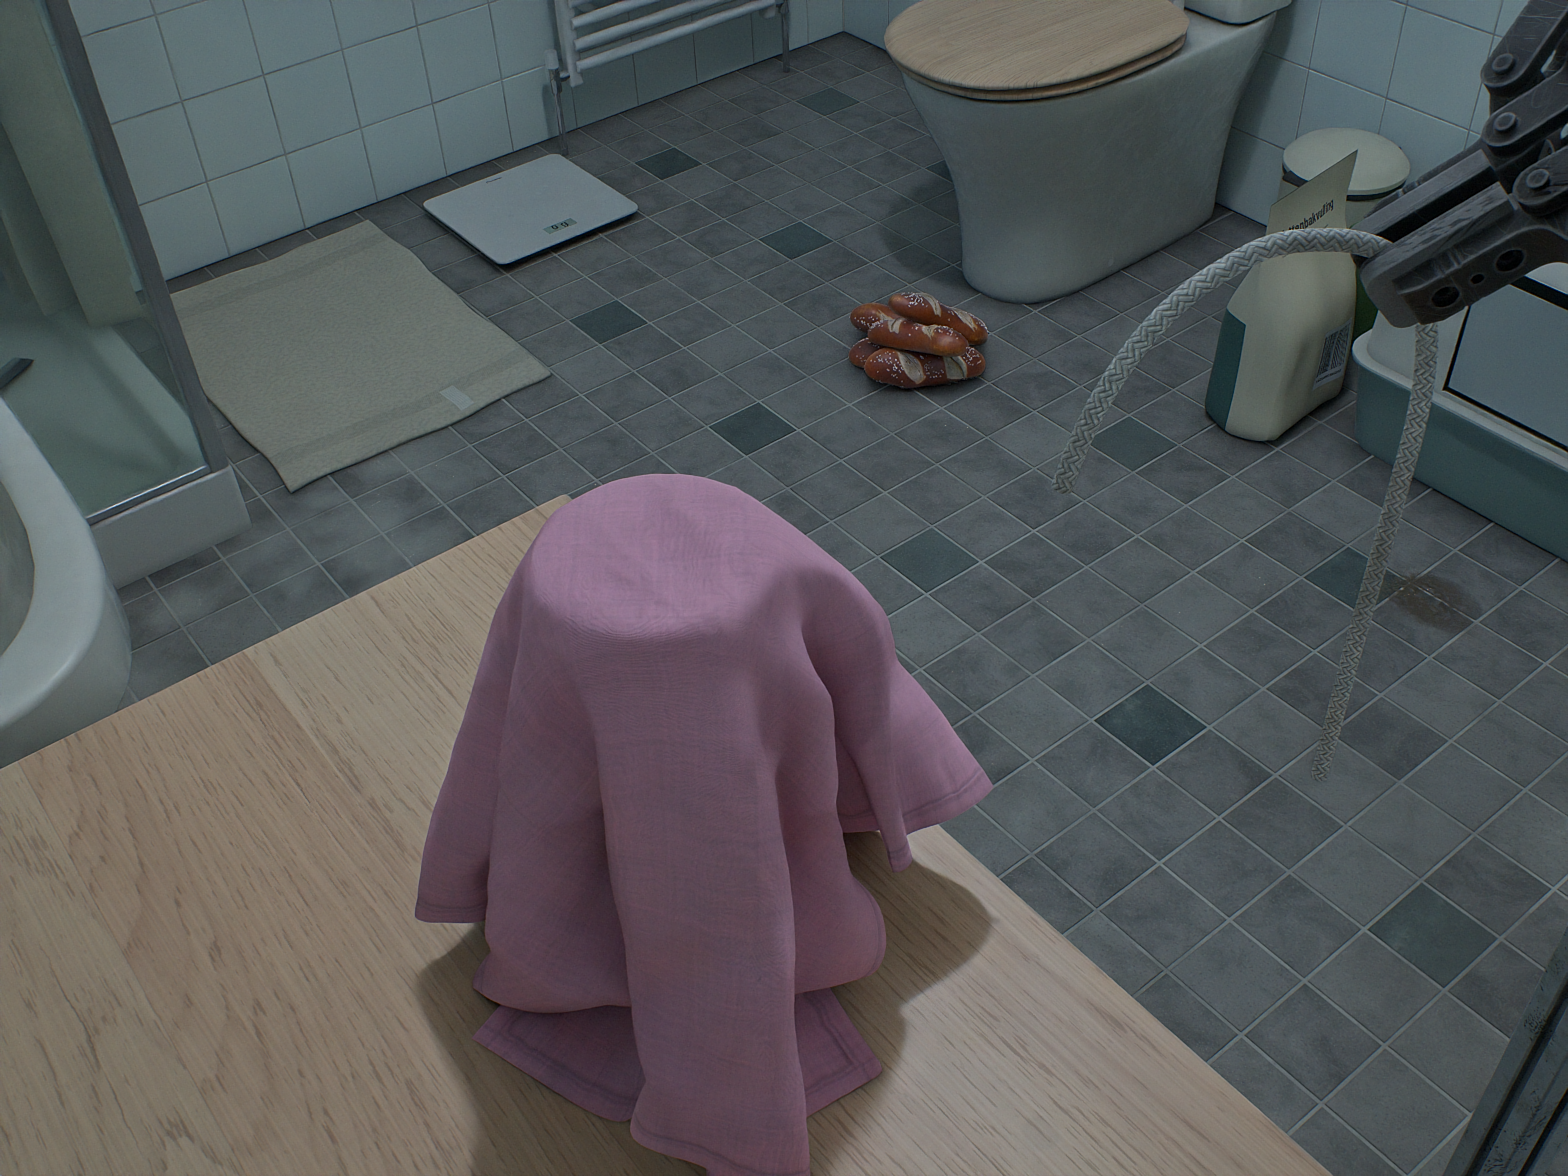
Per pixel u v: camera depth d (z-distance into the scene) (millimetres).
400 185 2973
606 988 528
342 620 755
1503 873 1705
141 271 1947
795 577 477
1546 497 2039
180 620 2105
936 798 575
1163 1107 548
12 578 1033
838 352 2516
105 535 2103
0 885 643
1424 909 1675
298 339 2605
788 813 517
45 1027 591
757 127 3127
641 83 3198
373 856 646
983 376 2449
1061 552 2132
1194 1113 546
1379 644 1975
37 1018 594
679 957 485
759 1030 484
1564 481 2002
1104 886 1716
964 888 622
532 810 488
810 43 3762
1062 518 2185
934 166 2973
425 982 599
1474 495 2139
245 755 691
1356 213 2372
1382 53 2418
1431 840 1743
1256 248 370
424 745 692
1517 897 1681
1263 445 2289
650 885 482
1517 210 360
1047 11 2374
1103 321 2551
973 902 617
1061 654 1986
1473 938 1645
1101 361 2466
